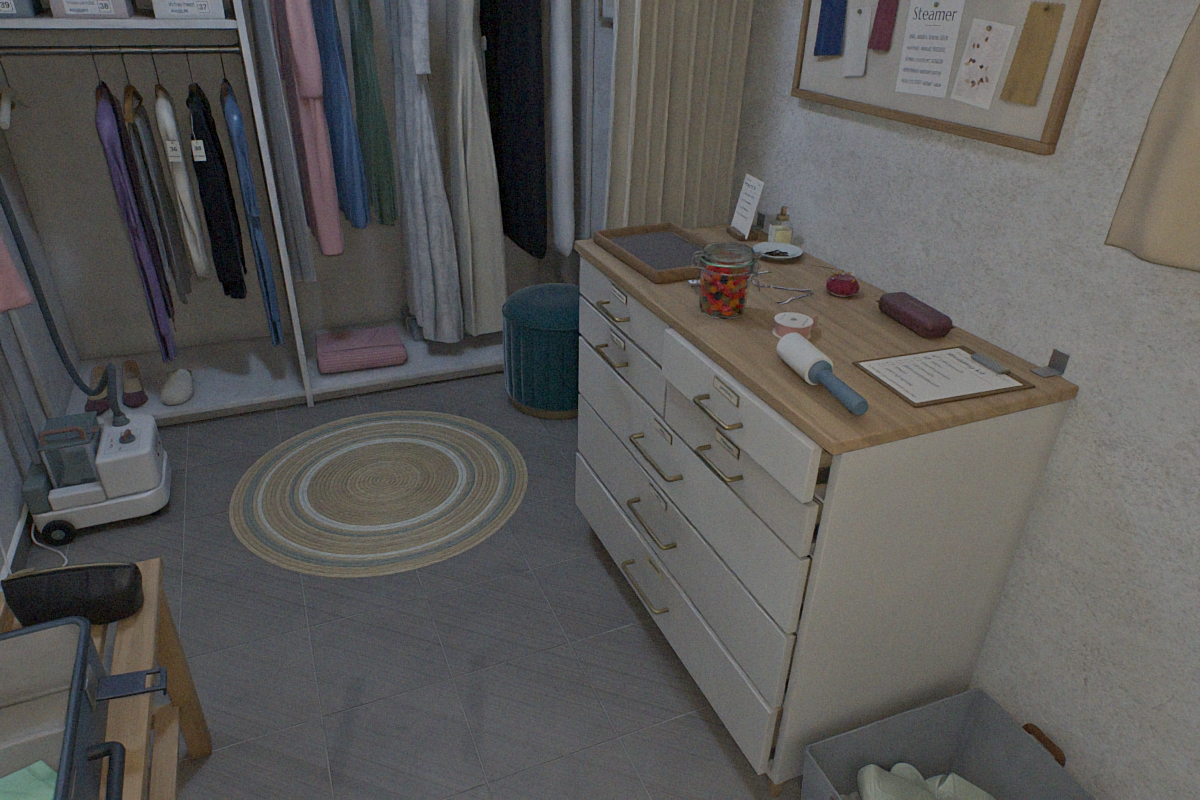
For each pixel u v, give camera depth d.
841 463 1.174
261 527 2.375
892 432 1.174
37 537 2.326
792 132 1.889
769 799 1.634
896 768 1.575
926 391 1.270
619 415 1.885
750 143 2.053
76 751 0.990
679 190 2.051
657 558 1.827
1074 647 1.421
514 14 2.788
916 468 1.250
